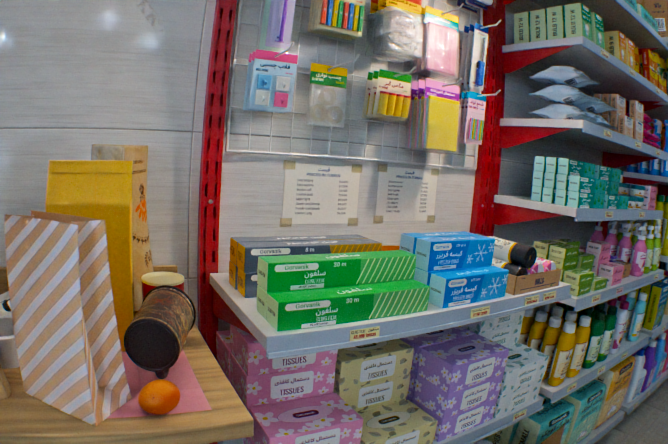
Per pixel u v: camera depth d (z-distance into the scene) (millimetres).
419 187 1278
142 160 807
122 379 497
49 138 802
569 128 1139
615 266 1261
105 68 837
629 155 1670
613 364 1362
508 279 986
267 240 916
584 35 1084
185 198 973
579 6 1070
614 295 1236
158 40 882
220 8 909
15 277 445
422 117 1154
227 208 1023
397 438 867
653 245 1439
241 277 860
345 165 1154
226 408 530
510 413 1053
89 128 845
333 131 1122
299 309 710
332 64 1092
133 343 512
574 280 1147
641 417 1753
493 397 1009
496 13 1312
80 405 434
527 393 1089
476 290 904
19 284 445
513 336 1193
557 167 1215
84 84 821
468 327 1147
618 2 1149
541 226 1606
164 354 520
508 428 1323
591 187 1178
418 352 1012
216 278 960
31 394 454
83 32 796
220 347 979
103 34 819
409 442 887
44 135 795
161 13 873
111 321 480
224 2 911
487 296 926
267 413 802
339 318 750
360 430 810
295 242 917
